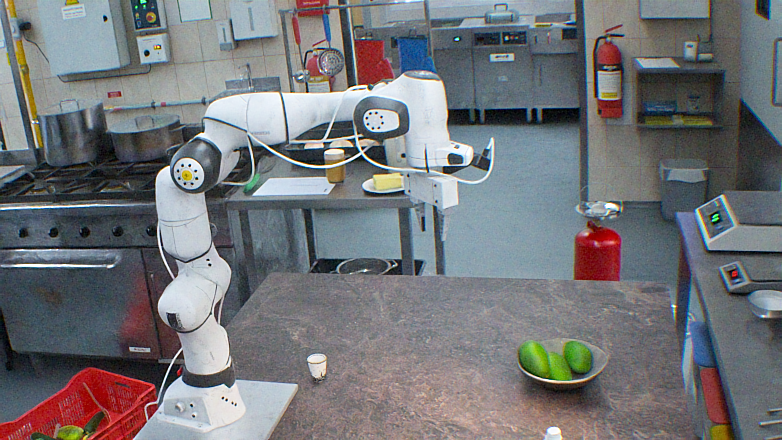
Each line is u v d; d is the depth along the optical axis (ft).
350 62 17.208
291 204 10.330
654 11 13.954
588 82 15.502
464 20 23.703
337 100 5.671
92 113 12.909
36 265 11.979
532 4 23.167
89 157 13.072
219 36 17.712
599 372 6.175
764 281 6.439
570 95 21.986
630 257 14.094
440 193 5.245
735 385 5.388
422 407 6.637
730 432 6.737
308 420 6.746
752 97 12.700
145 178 11.814
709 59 13.791
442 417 6.460
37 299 12.519
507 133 22.356
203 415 6.763
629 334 7.070
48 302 12.462
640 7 14.041
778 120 11.073
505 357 7.107
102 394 12.099
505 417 6.303
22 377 13.629
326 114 5.726
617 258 12.360
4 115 14.175
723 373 5.611
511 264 14.630
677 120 14.170
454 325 7.786
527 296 8.072
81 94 19.939
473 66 22.775
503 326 7.609
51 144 13.036
